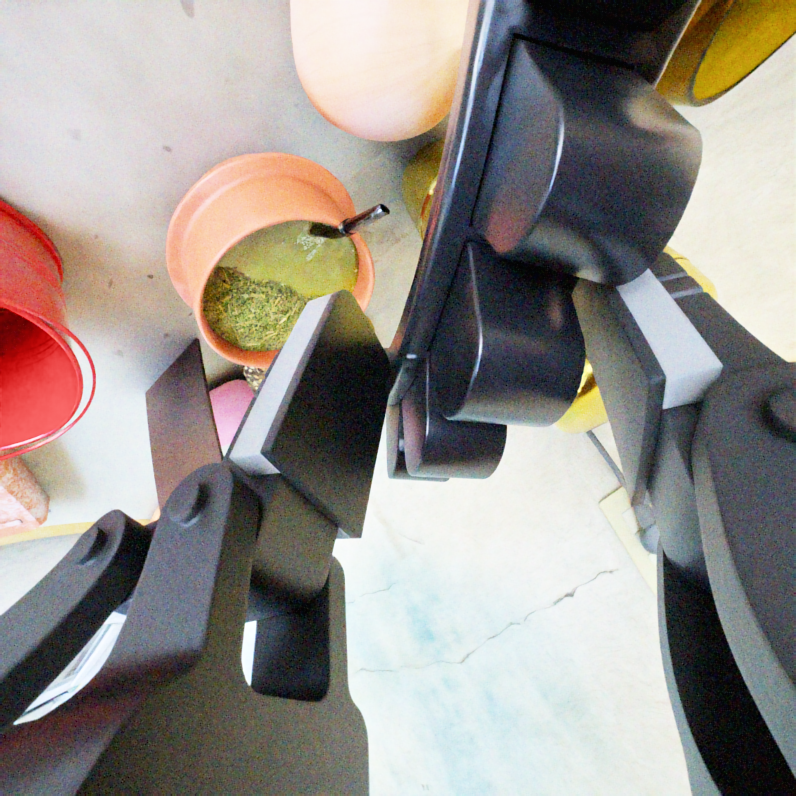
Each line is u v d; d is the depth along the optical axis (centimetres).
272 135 17.2
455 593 43.8
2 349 16.1
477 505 43.6
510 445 41.8
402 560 49.8
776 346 25.5
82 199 15.3
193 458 21.8
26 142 13.5
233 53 13.8
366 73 11.1
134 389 26.2
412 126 13.7
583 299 5.0
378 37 10.3
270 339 17.8
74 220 15.8
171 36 12.9
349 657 54.2
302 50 11.6
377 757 47.8
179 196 17.5
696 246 29.7
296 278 16.4
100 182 15.1
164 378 26.1
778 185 26.8
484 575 41.6
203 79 14.0
